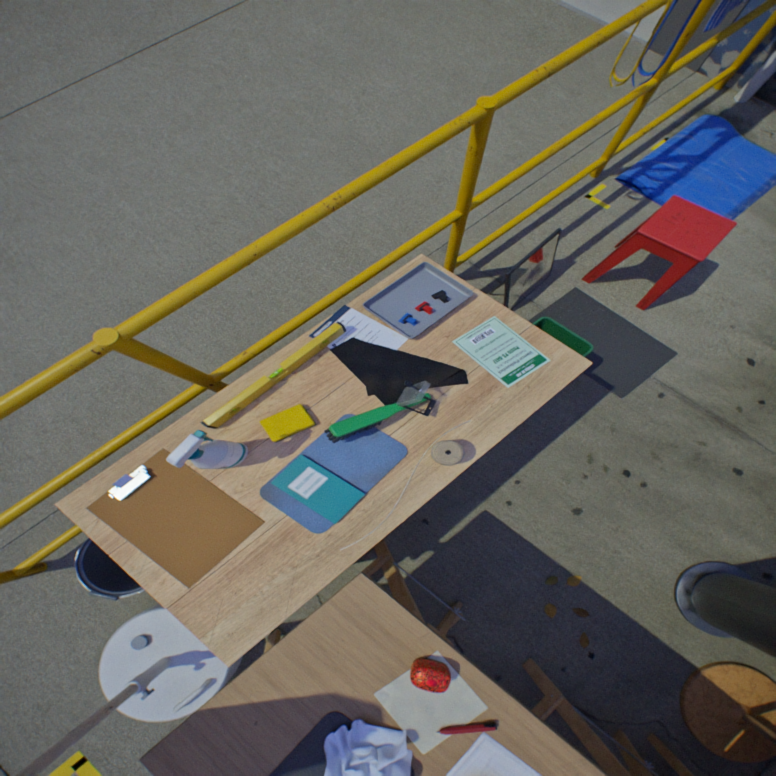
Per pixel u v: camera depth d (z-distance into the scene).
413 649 0.917
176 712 1.362
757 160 2.236
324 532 0.986
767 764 1.443
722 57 2.307
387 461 1.034
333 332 1.085
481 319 1.157
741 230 2.103
